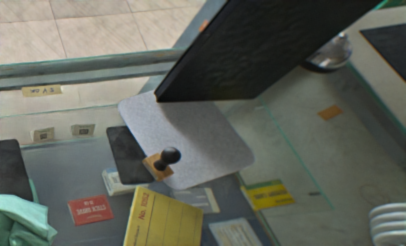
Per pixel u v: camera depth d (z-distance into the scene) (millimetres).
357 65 844
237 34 601
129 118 731
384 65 848
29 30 2107
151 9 2269
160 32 2192
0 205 599
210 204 851
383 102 806
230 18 569
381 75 835
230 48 629
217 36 600
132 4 2274
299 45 644
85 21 2180
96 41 2118
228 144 725
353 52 860
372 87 820
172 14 2264
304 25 604
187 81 698
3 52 2017
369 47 869
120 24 2193
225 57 648
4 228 601
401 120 787
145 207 639
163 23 2226
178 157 620
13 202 611
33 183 1016
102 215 812
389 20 909
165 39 2171
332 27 616
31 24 2129
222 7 575
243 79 712
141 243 610
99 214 813
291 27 604
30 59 2015
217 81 708
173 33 2197
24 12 2165
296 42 637
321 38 636
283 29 605
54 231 608
